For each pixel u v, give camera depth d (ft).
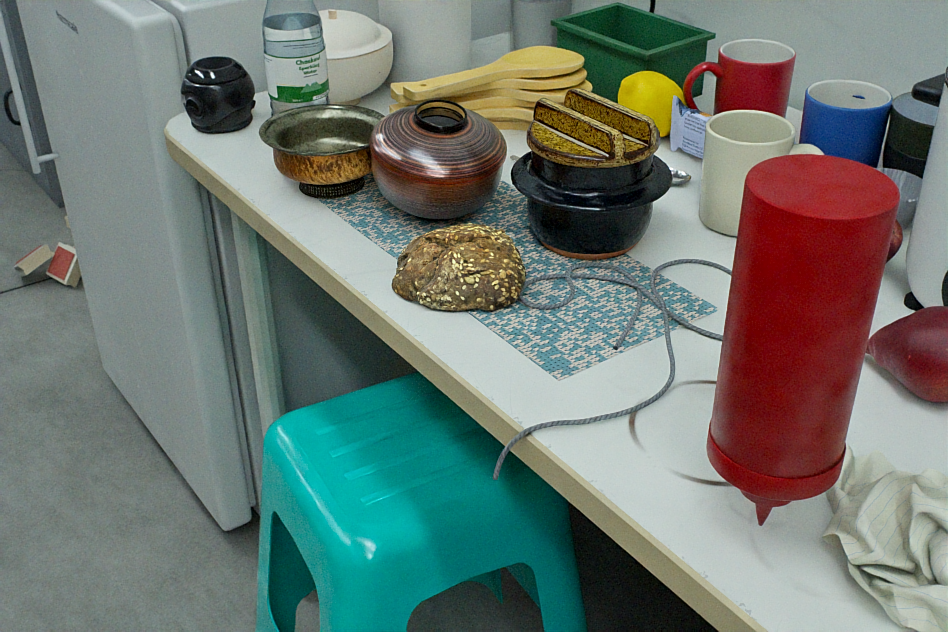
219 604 5.446
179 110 4.514
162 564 5.680
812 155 2.008
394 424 4.180
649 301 3.084
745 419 2.074
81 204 5.930
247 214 3.683
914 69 3.819
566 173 3.126
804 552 2.267
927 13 3.713
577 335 2.946
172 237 4.761
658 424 2.626
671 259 3.286
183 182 4.664
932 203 2.849
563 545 4.049
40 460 6.393
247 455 5.567
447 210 3.363
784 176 1.936
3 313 7.741
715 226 3.401
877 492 2.186
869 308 1.940
